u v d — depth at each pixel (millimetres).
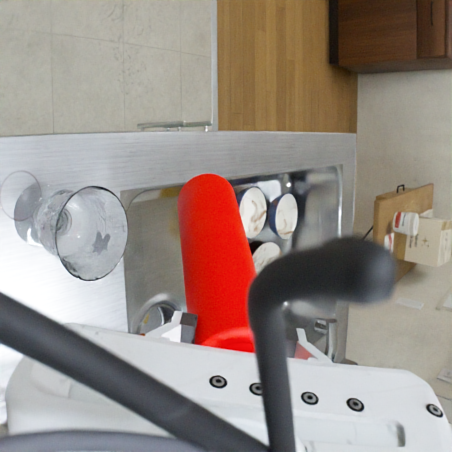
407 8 2177
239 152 765
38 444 55
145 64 1563
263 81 2139
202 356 185
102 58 1417
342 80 2833
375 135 2861
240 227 310
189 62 1735
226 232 292
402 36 2226
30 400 130
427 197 2264
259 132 805
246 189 1005
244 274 264
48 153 488
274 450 81
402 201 1888
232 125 1989
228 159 743
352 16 2431
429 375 1163
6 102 1179
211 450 75
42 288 500
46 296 505
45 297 504
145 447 67
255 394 164
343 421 157
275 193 1193
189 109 1766
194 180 347
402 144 2724
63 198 389
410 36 2192
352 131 2987
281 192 1214
